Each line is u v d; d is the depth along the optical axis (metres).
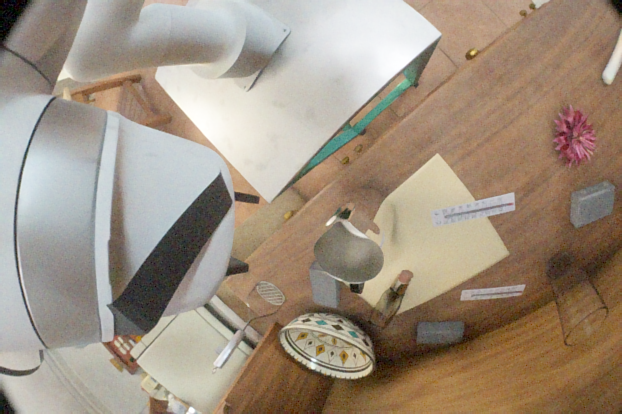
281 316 0.589
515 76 0.168
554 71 0.131
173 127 1.571
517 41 0.141
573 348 0.158
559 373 0.152
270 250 0.464
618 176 0.119
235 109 0.350
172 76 0.357
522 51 0.144
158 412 1.018
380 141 0.283
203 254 0.070
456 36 0.690
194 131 1.508
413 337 0.447
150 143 0.054
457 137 0.241
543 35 0.112
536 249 0.252
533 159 0.204
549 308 0.264
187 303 0.072
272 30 0.250
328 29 0.239
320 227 0.387
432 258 0.336
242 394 0.425
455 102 0.221
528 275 0.275
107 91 1.729
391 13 0.200
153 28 0.118
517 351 0.268
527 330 0.281
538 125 0.181
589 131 0.123
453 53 0.743
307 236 0.408
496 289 0.312
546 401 0.135
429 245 0.328
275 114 0.331
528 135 0.195
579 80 0.111
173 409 0.889
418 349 0.464
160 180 0.055
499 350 0.306
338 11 0.220
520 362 0.244
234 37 0.213
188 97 0.370
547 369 0.181
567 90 0.132
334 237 0.333
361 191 0.305
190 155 0.069
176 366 0.550
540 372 0.190
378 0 0.195
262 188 0.412
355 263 0.309
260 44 0.243
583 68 0.096
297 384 0.530
